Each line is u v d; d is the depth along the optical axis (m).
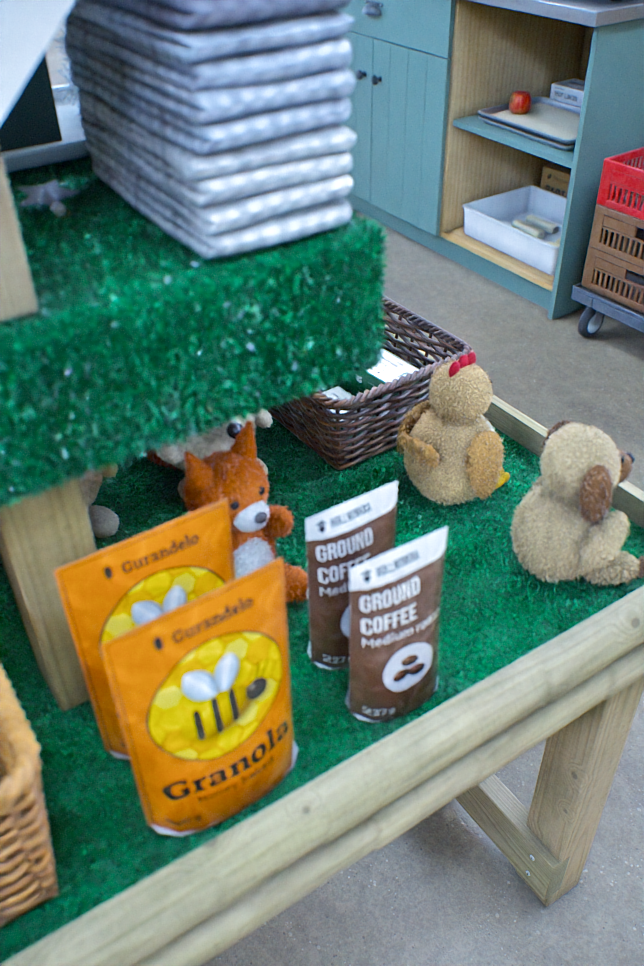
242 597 0.648
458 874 1.338
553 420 2.306
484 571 0.978
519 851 1.270
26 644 0.906
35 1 0.484
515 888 1.319
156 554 0.694
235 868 0.687
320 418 1.078
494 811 1.292
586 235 2.628
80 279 0.652
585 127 2.387
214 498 0.830
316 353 0.749
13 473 0.640
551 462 0.872
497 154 3.003
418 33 2.765
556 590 0.953
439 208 2.999
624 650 0.885
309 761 0.789
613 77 2.348
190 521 0.704
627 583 0.939
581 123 2.382
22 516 0.690
